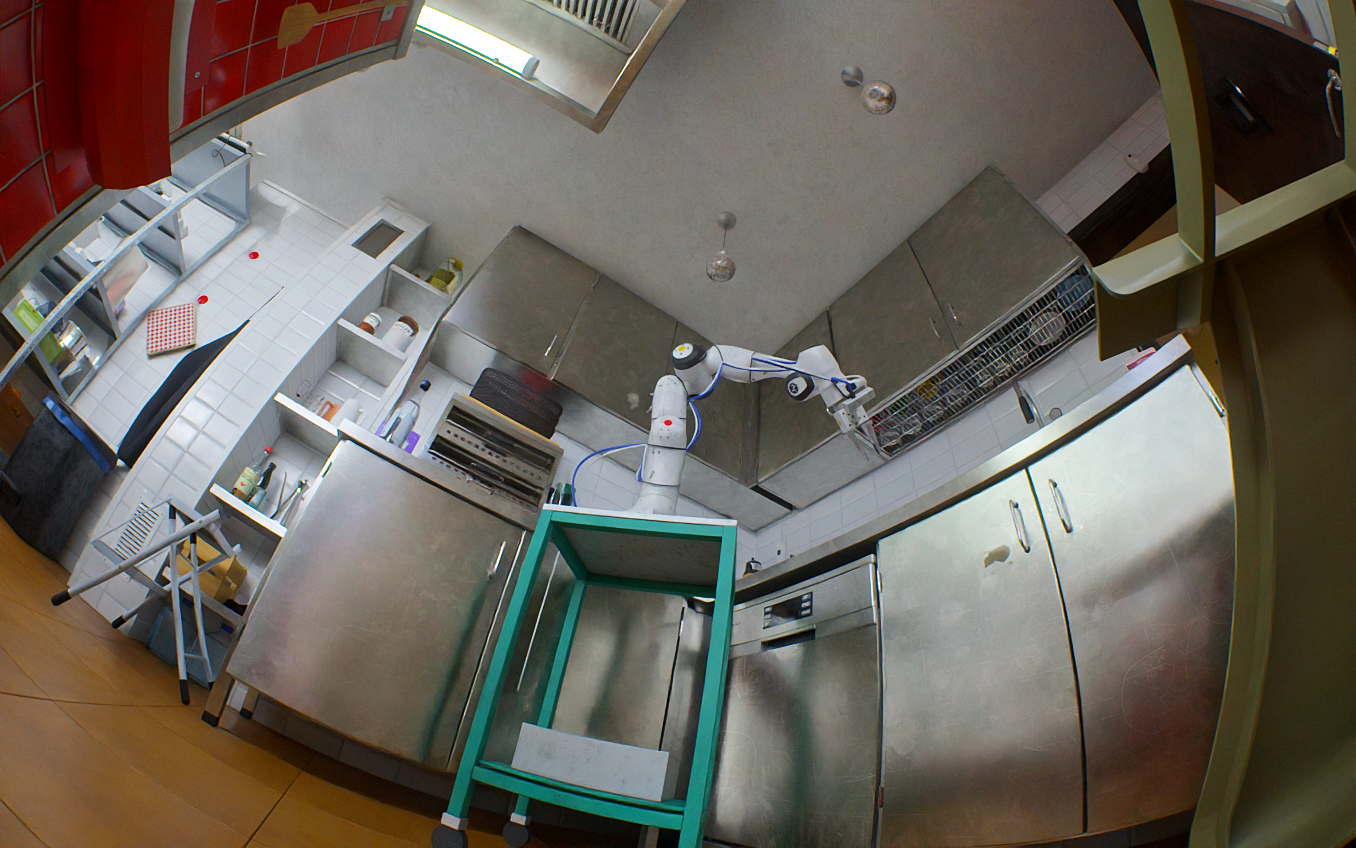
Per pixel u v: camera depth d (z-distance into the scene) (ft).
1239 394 0.940
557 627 4.230
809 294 7.941
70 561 3.026
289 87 1.529
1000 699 2.081
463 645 3.682
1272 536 0.718
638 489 7.711
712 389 5.429
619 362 7.411
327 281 6.310
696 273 8.070
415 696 3.232
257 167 6.314
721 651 2.793
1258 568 0.789
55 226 0.656
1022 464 2.728
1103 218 4.352
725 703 4.185
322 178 7.467
